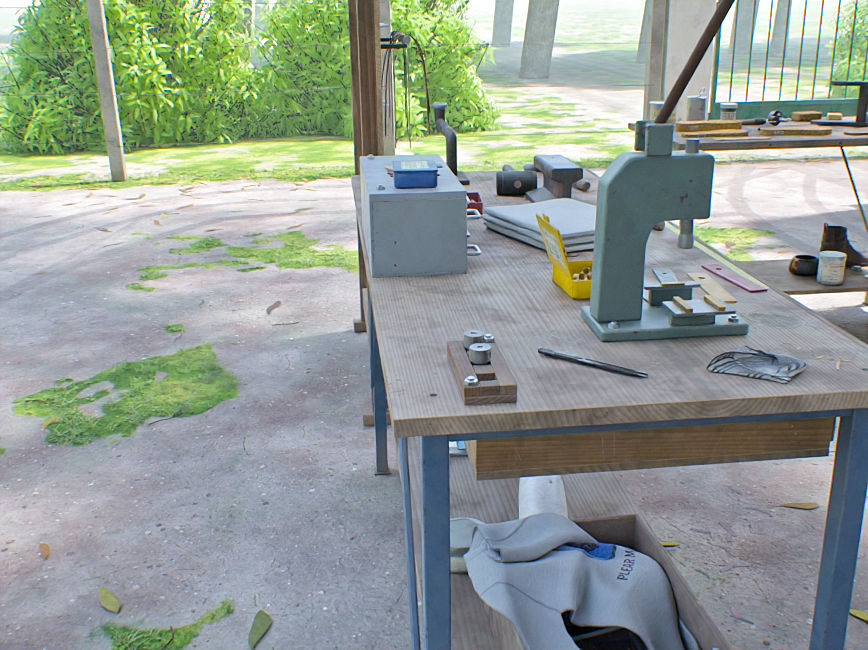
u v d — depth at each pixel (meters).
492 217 1.808
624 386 1.087
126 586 2.129
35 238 5.299
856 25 11.436
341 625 1.986
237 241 5.179
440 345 1.223
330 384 3.233
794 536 2.291
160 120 8.558
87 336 3.730
